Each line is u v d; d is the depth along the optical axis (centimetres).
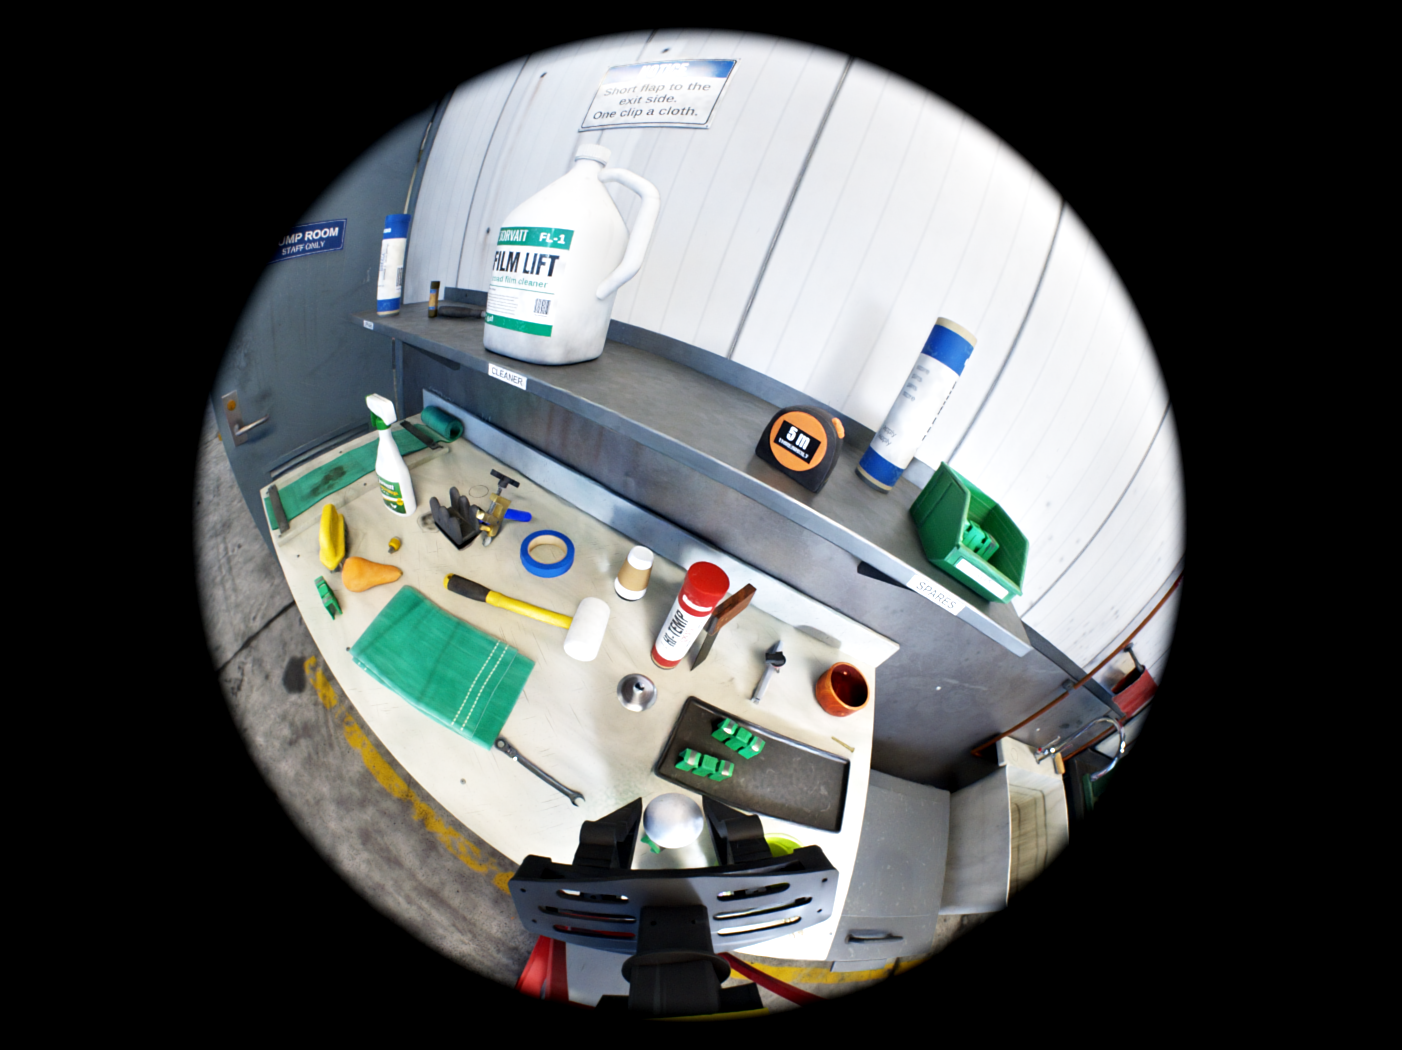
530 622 52.6
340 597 38.3
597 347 39.3
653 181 37.5
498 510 60.9
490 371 32.2
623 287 50.4
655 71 21.5
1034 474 36.6
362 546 47.6
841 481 34.1
